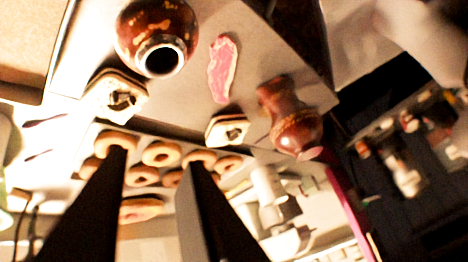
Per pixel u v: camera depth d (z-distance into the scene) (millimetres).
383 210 2120
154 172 506
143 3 177
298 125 337
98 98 259
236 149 600
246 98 428
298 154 348
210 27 276
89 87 256
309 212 1482
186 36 198
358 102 2574
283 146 361
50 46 203
